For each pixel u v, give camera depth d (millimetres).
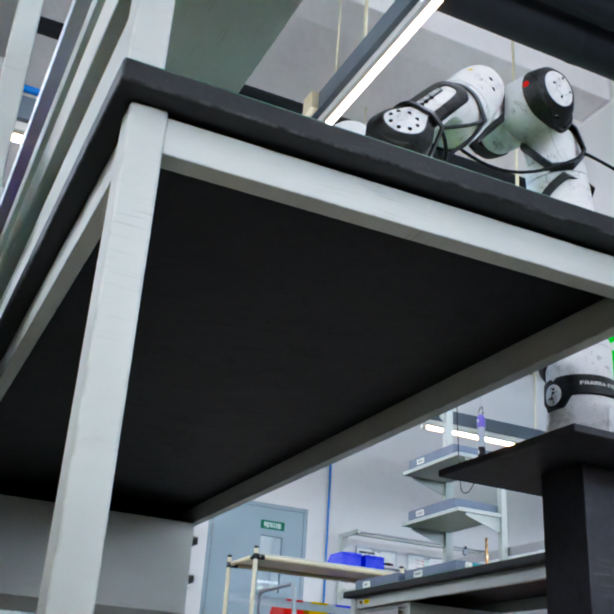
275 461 2255
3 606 2758
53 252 1302
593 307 1343
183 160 976
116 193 922
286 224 1189
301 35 6341
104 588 2573
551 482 1513
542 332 1438
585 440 1354
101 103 1091
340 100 4014
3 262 1962
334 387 1743
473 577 3653
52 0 6177
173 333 1548
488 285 1313
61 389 1852
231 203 1150
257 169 1010
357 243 1224
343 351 1575
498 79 1644
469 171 1096
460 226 1107
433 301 1373
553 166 1656
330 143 1022
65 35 1965
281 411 1895
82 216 1163
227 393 1813
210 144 996
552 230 1162
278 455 2204
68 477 803
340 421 1932
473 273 1282
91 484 808
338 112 4034
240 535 8596
